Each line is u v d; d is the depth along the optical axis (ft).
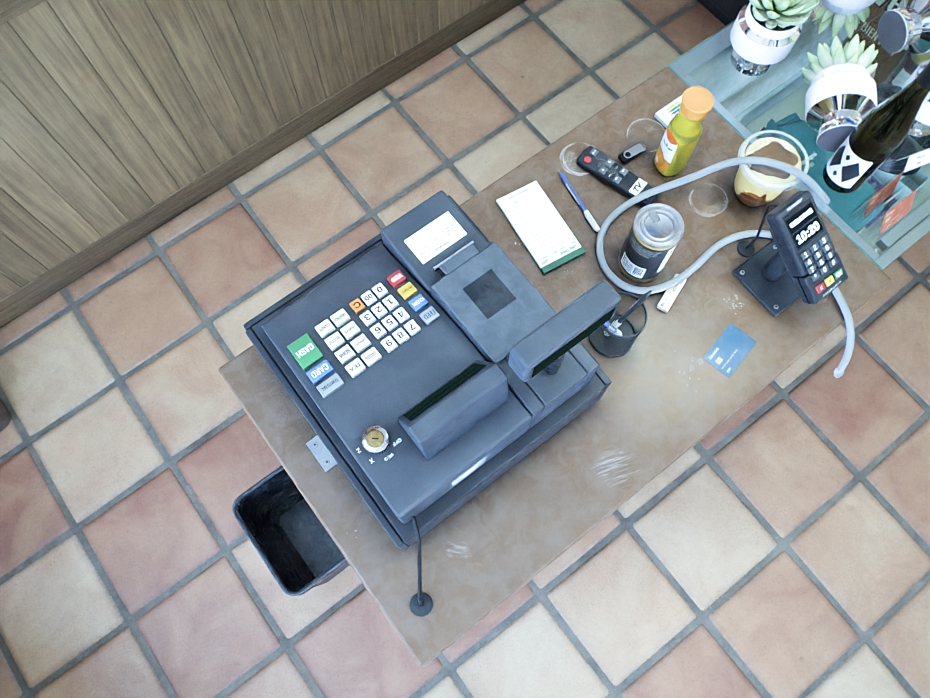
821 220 3.673
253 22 6.338
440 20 7.938
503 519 3.685
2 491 6.753
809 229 3.651
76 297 7.407
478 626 6.342
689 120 3.847
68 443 6.902
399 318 3.435
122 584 6.477
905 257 7.485
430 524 3.416
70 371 7.140
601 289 2.789
